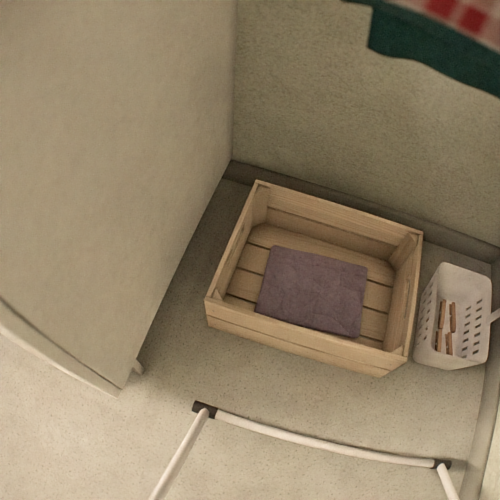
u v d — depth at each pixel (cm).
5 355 67.3
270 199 80.5
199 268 82.3
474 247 85.5
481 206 75.5
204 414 63.4
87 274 39.5
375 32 34.6
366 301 79.9
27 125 23.1
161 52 38.9
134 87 36.5
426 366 74.2
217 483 60.1
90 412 64.4
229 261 73.7
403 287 74.4
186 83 49.0
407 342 62.3
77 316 39.4
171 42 40.1
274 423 67.0
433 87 57.3
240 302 77.9
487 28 16.3
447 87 56.1
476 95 54.7
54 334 35.1
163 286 67.9
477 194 73.2
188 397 68.3
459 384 72.1
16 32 17.7
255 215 83.6
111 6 26.3
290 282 79.3
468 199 75.4
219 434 65.1
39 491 53.4
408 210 85.2
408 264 75.8
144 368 69.7
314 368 73.0
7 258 25.2
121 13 28.2
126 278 50.6
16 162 23.3
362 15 50.9
